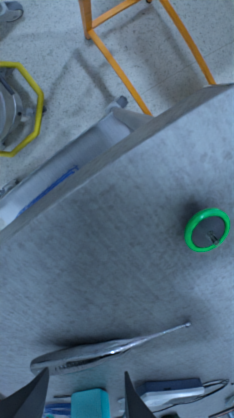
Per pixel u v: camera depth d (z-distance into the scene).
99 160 0.138
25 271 0.147
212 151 0.121
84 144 0.692
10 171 0.993
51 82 0.836
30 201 0.760
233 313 0.209
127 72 0.854
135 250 0.148
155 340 0.212
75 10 0.703
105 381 0.262
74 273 0.152
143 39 0.791
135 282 0.163
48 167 0.712
